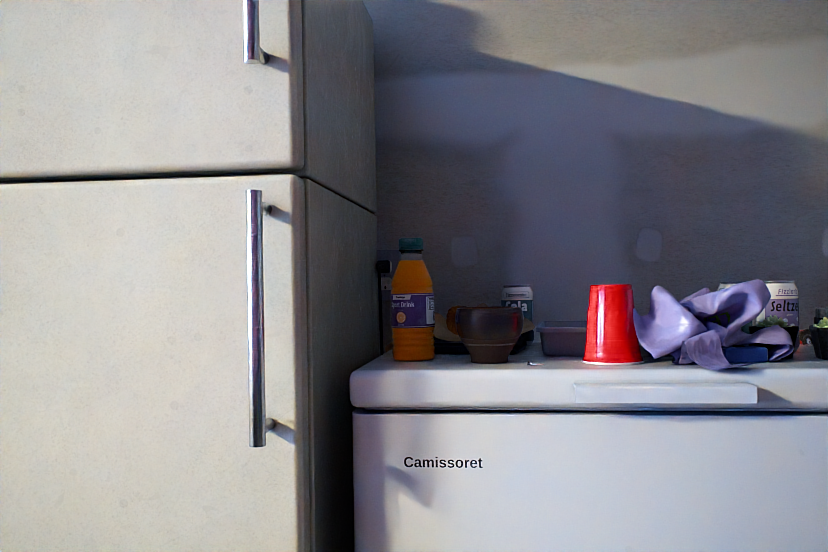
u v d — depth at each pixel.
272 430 1.038
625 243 1.667
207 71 1.054
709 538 1.047
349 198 1.400
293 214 1.039
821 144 1.621
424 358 1.229
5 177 1.098
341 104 1.337
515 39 1.700
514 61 1.700
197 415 1.051
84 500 1.069
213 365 1.049
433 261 1.717
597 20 1.679
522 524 1.077
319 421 1.136
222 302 1.048
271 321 1.040
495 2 1.706
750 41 1.640
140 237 1.063
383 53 1.736
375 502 1.103
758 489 1.040
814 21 1.625
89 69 1.075
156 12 1.064
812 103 1.624
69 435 1.073
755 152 1.637
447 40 1.718
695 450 1.050
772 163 1.632
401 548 1.097
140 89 1.065
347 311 1.353
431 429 1.094
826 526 1.029
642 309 1.661
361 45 1.542
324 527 1.155
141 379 1.061
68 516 1.071
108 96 1.071
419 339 1.227
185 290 1.055
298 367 1.038
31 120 1.084
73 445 1.072
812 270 1.620
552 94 1.689
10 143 1.088
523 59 1.698
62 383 1.075
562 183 1.684
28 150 1.084
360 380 1.103
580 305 1.677
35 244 1.082
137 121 1.065
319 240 1.157
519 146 1.696
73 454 1.072
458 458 1.089
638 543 1.058
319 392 1.139
